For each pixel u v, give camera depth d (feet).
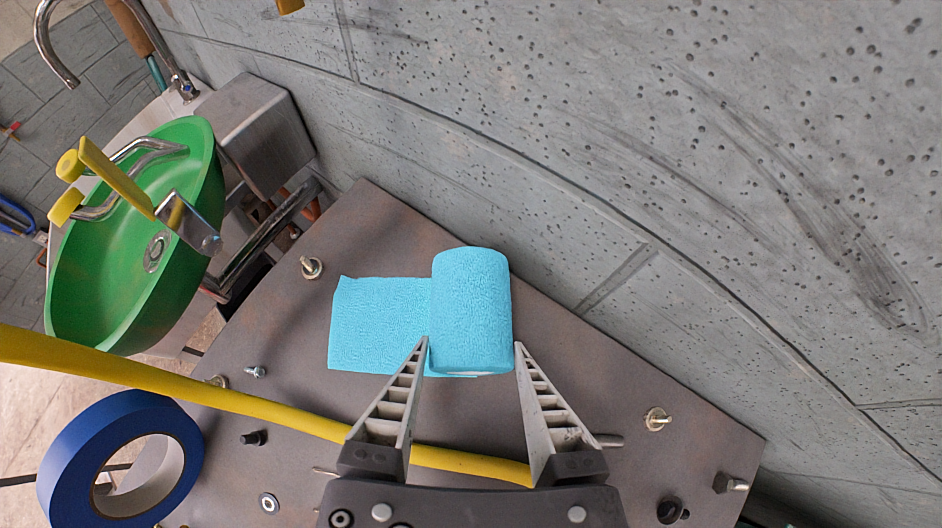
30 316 1.716
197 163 0.909
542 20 0.276
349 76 0.578
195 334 3.378
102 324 0.574
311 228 0.857
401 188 0.862
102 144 2.238
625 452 0.588
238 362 0.659
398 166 0.770
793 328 0.304
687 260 0.400
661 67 0.236
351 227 0.860
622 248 0.486
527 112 0.403
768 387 0.426
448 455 0.560
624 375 0.682
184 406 0.572
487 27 0.324
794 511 0.822
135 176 0.511
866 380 0.214
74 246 0.556
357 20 0.425
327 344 0.705
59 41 1.124
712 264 0.368
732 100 0.205
